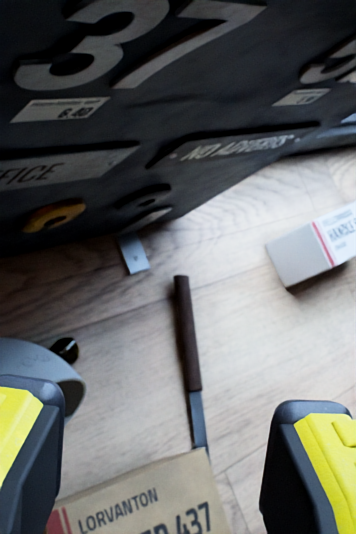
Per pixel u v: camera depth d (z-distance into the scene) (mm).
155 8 298
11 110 347
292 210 991
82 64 328
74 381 540
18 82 313
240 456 760
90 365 678
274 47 411
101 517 548
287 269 907
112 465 654
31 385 118
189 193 713
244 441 772
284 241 900
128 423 682
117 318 720
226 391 782
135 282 754
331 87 545
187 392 745
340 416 120
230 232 886
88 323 695
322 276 980
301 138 657
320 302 955
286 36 401
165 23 324
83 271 714
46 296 674
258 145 614
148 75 365
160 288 774
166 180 619
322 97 563
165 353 745
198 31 343
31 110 355
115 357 701
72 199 551
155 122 454
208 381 770
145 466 648
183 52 355
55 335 665
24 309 653
